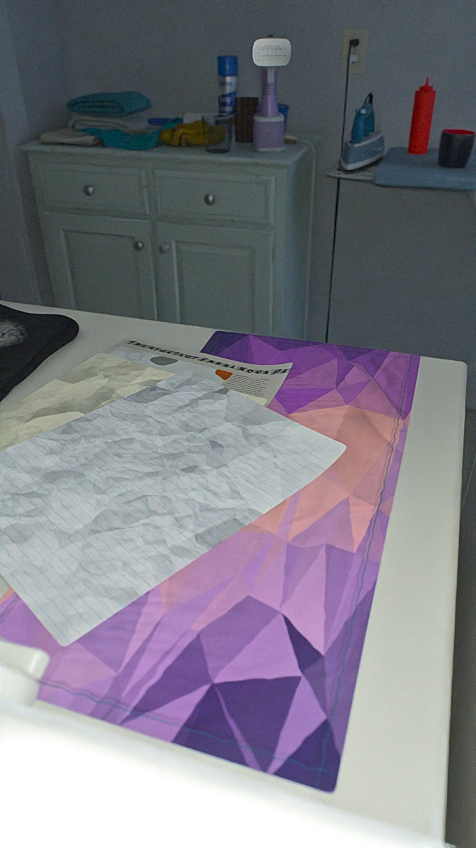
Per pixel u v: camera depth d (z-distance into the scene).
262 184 1.694
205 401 0.614
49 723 0.166
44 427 0.582
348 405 0.609
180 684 0.361
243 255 1.817
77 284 2.054
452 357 2.224
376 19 1.761
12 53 1.828
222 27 1.893
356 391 0.631
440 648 0.380
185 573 0.431
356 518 0.476
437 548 0.450
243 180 1.704
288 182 1.706
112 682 0.363
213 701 0.352
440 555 0.444
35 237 2.073
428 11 1.714
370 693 0.356
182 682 0.362
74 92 2.141
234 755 0.327
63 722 0.174
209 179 1.734
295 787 0.314
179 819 0.140
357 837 0.139
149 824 0.140
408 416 0.592
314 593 0.416
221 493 0.501
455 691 0.562
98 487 0.506
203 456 0.539
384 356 0.692
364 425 0.580
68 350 0.715
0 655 0.270
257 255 1.799
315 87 1.901
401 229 2.044
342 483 0.510
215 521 0.474
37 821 0.140
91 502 0.491
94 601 0.411
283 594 0.415
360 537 0.459
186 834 0.138
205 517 0.478
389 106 1.866
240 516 0.478
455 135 1.570
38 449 0.552
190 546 0.452
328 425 0.580
